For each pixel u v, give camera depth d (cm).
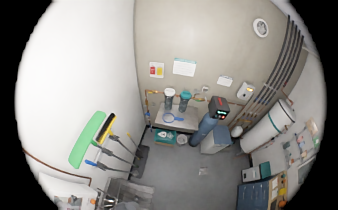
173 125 107.1
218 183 112.6
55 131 17.9
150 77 108.5
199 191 104.4
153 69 97.3
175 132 176.5
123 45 64.4
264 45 50.4
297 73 40.6
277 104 76.2
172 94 104.1
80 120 36.7
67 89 25.8
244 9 34.1
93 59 39.2
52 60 12.6
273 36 37.1
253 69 74.1
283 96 78.4
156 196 95.6
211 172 131.7
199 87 107.5
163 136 163.4
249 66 73.6
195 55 81.8
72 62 25.0
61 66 18.9
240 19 43.8
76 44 23.0
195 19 56.8
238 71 81.9
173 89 105.1
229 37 60.7
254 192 51.1
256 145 106.9
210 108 105.9
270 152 89.0
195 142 157.1
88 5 14.4
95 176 41.4
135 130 134.0
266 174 63.2
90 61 37.3
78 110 35.0
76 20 14.6
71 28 14.8
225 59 77.3
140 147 149.4
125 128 100.2
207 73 92.9
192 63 88.0
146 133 187.2
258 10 26.6
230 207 64.6
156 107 146.0
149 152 157.2
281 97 81.3
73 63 25.8
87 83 39.6
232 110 124.1
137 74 107.7
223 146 126.8
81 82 34.8
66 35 14.3
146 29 68.7
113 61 59.2
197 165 143.9
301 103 38.9
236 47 65.1
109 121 55.2
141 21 62.6
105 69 53.0
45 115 12.6
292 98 61.5
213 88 104.6
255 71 74.7
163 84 113.1
